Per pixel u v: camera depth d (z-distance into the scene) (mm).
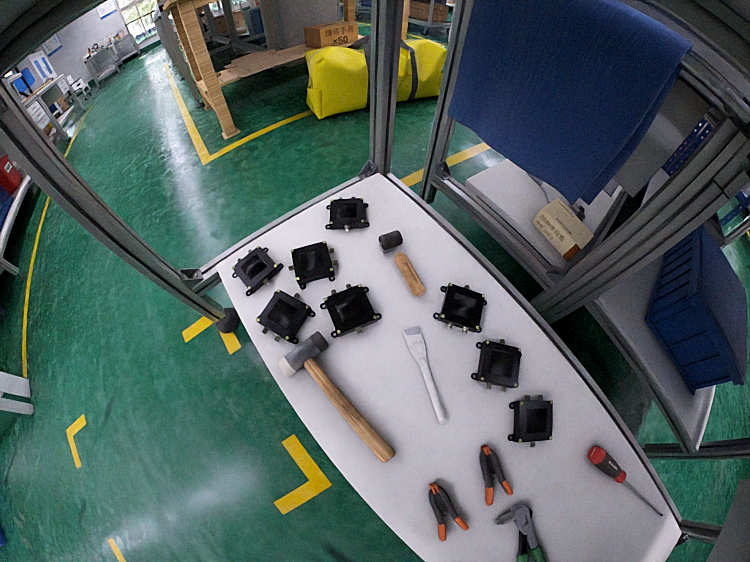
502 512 307
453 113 414
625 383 623
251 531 446
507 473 337
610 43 143
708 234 388
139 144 1154
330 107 1085
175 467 495
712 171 152
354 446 359
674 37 81
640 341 432
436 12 1933
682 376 378
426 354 425
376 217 544
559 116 265
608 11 117
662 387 381
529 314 493
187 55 903
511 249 616
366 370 411
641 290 492
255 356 652
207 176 960
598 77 186
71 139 1472
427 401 392
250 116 1183
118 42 2746
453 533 295
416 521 306
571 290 511
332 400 370
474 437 366
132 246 315
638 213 296
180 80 1663
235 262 490
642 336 437
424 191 785
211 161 1008
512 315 458
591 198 338
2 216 631
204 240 810
